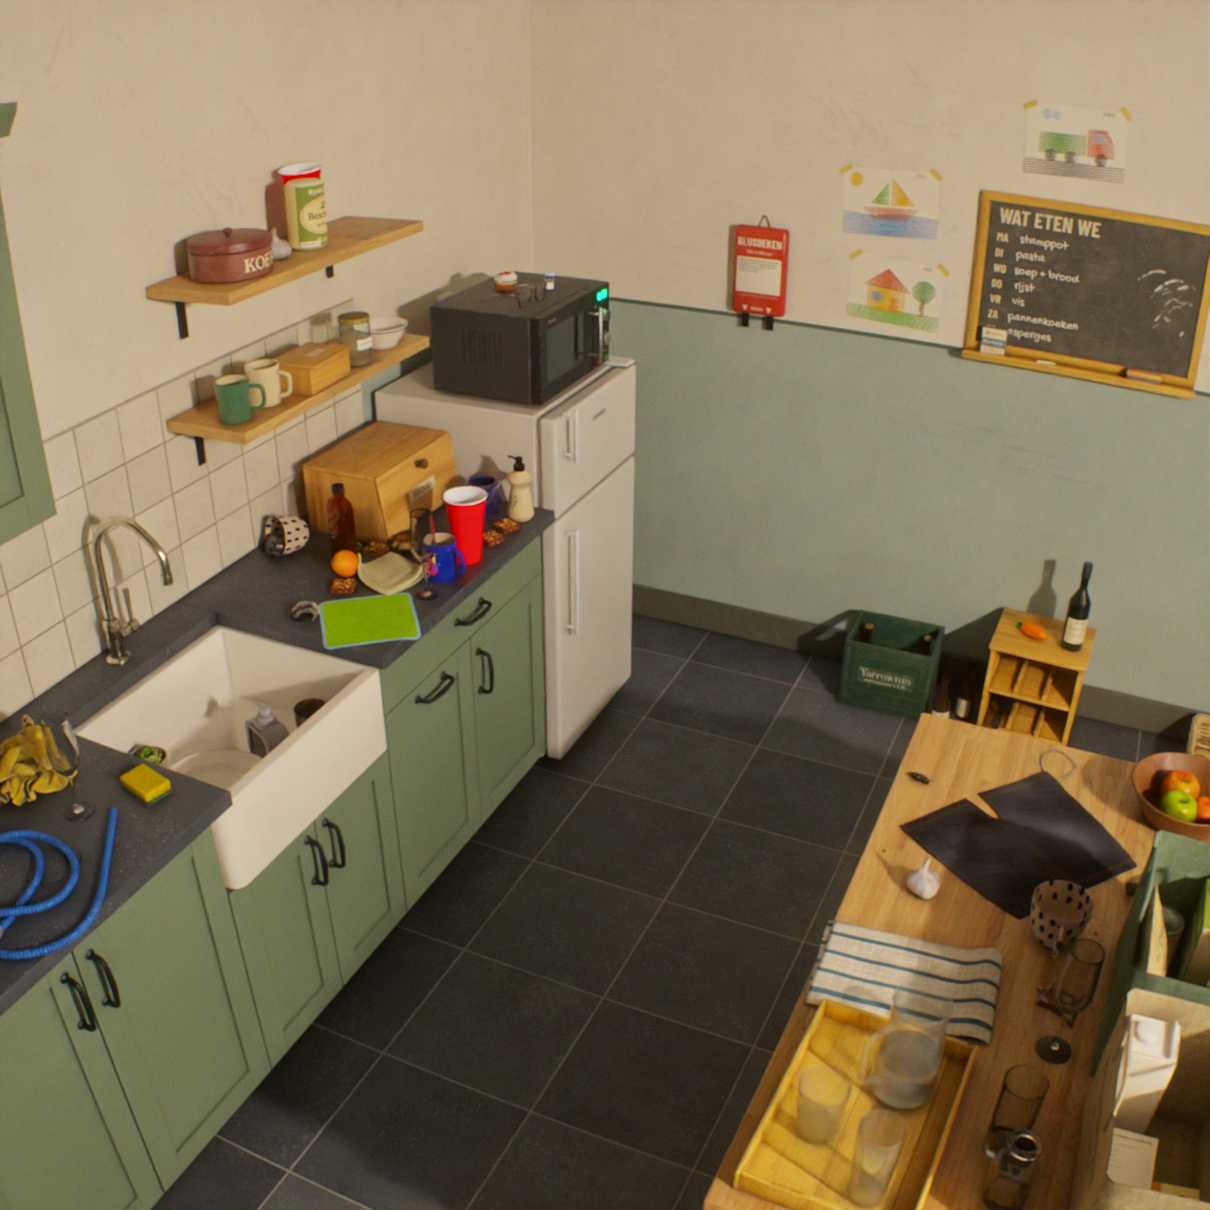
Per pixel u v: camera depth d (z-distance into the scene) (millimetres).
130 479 2688
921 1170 1587
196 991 2382
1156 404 3531
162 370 2711
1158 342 3431
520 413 3314
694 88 3683
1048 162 3334
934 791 2340
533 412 3321
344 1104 2734
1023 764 2411
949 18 3256
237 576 3042
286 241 2930
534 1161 2607
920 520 4060
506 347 3284
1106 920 2014
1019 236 3469
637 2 3617
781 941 3210
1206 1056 1563
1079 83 3188
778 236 3764
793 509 4247
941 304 3686
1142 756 3902
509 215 4004
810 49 3473
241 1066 2586
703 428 4249
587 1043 2910
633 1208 2499
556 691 3713
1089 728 4047
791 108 3588
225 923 2420
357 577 3034
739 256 3851
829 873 3442
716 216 3862
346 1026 2945
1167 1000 1546
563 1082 2805
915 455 3960
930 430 3897
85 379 2498
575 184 4011
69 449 2493
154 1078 2299
